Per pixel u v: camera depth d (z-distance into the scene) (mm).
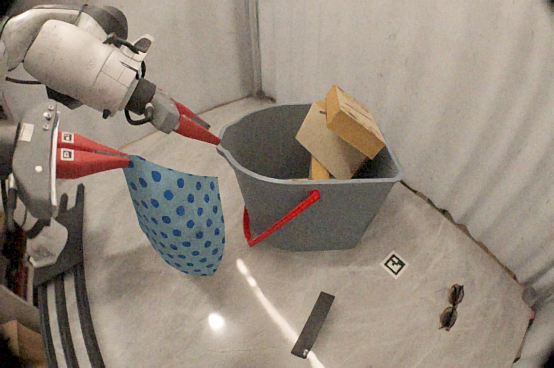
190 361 343
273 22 882
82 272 453
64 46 137
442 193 587
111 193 710
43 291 358
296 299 459
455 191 552
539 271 294
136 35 704
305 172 714
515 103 300
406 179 697
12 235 672
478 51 326
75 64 158
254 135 573
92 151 166
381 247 541
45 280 377
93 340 316
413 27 431
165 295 455
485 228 470
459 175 513
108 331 356
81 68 167
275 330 407
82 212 596
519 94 281
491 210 445
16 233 710
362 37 574
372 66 617
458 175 515
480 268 442
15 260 619
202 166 801
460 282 429
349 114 363
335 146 493
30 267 725
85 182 762
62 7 161
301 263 525
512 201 371
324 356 358
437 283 443
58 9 158
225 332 401
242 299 460
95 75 182
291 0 726
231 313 435
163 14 710
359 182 352
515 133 318
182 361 340
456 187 541
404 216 607
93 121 765
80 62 163
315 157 542
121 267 498
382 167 438
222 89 1134
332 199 394
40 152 106
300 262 527
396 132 657
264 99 1200
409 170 672
